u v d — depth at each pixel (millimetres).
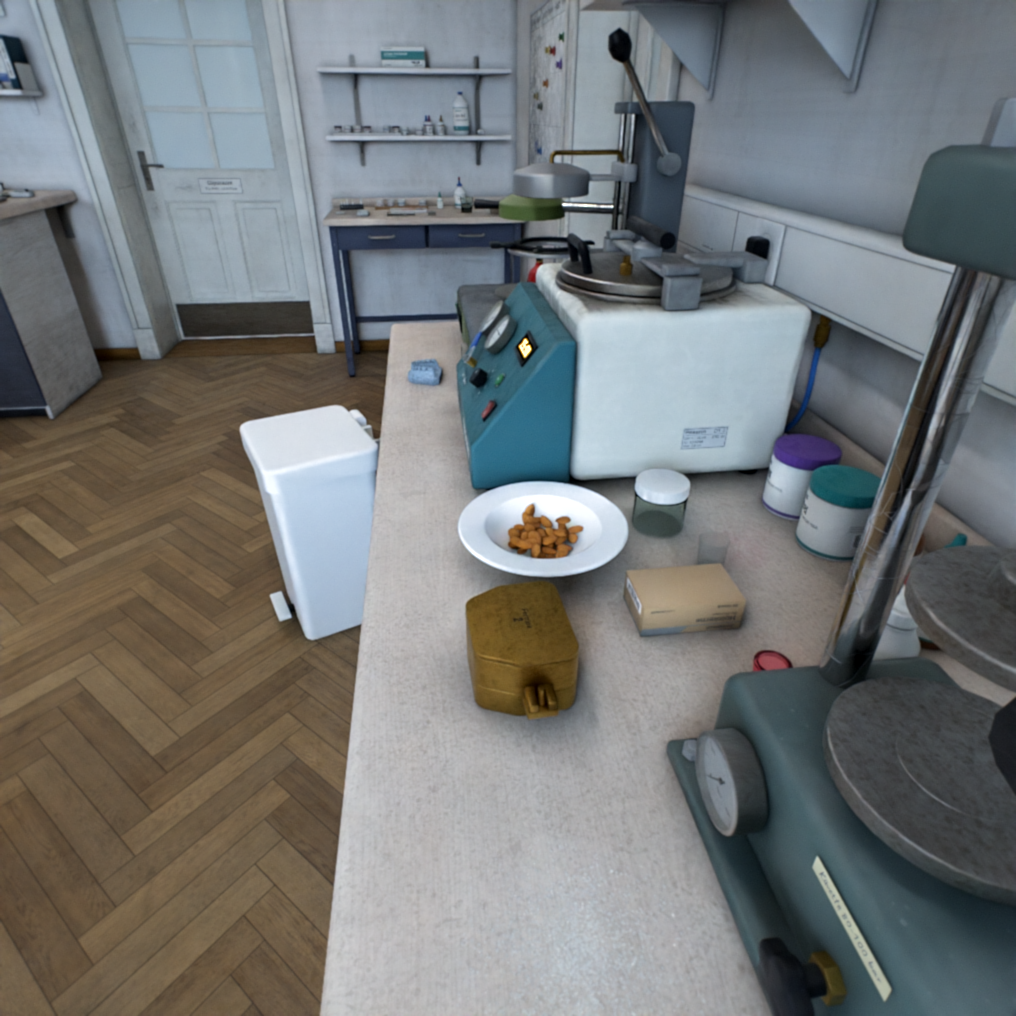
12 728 1650
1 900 1296
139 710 1694
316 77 3493
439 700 557
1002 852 308
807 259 891
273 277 4306
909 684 395
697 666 591
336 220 3362
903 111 789
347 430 1783
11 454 2958
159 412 3373
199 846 1382
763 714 415
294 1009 1134
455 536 773
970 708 380
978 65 685
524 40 3284
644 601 615
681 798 478
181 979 1175
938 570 314
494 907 413
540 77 2871
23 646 1900
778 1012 330
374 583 696
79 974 1185
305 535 1722
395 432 1027
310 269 3954
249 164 3980
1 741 1616
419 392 1175
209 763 1555
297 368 3957
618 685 572
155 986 1167
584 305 783
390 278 4053
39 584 2147
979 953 299
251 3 3589
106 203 3655
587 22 2235
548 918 408
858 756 351
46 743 1609
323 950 1211
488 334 987
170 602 2064
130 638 1925
